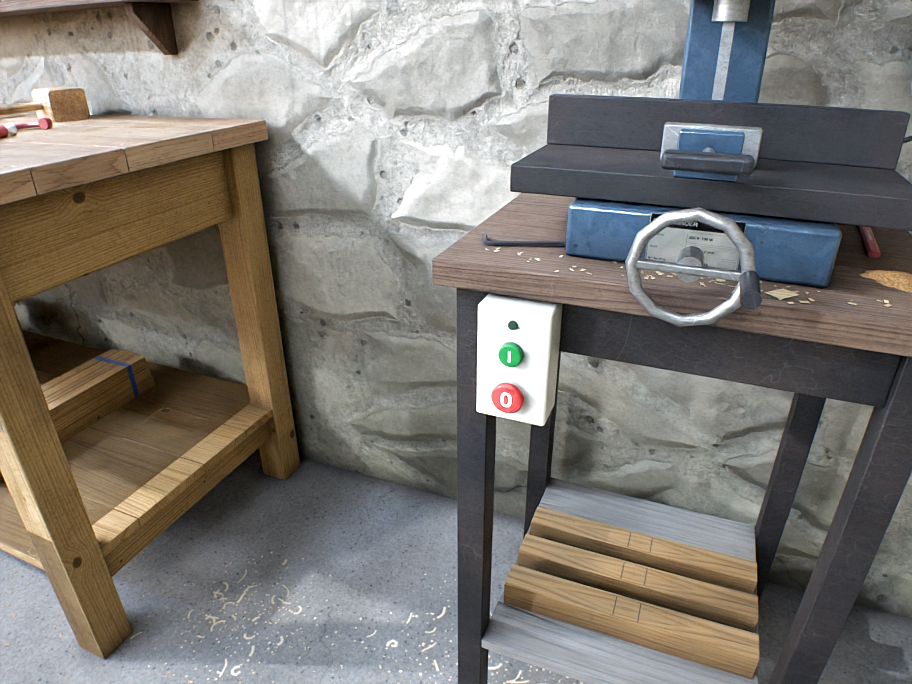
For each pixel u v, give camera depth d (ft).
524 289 2.060
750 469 3.825
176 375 5.310
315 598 4.052
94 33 4.365
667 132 2.147
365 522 4.701
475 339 2.297
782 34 2.819
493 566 4.300
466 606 2.968
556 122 2.525
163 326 5.428
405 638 3.776
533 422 2.194
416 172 3.855
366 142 3.900
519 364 2.115
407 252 4.128
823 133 2.172
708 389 3.713
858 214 1.809
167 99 4.361
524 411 2.189
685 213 1.683
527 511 4.209
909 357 1.740
